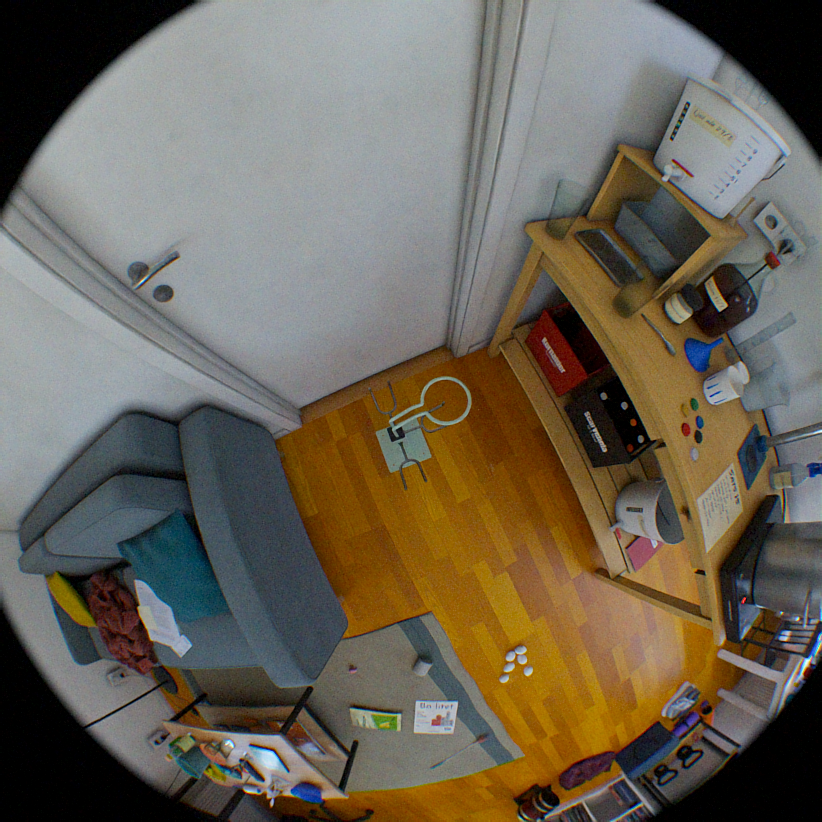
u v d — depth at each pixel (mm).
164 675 753
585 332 1059
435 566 1090
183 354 516
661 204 559
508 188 480
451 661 949
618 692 815
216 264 433
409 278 792
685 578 994
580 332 1091
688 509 464
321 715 826
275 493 875
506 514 1149
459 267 804
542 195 537
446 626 1010
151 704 550
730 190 223
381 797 583
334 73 203
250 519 665
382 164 410
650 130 329
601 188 509
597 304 534
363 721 791
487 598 1045
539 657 942
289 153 311
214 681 825
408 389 1303
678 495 493
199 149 214
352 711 819
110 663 506
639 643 908
